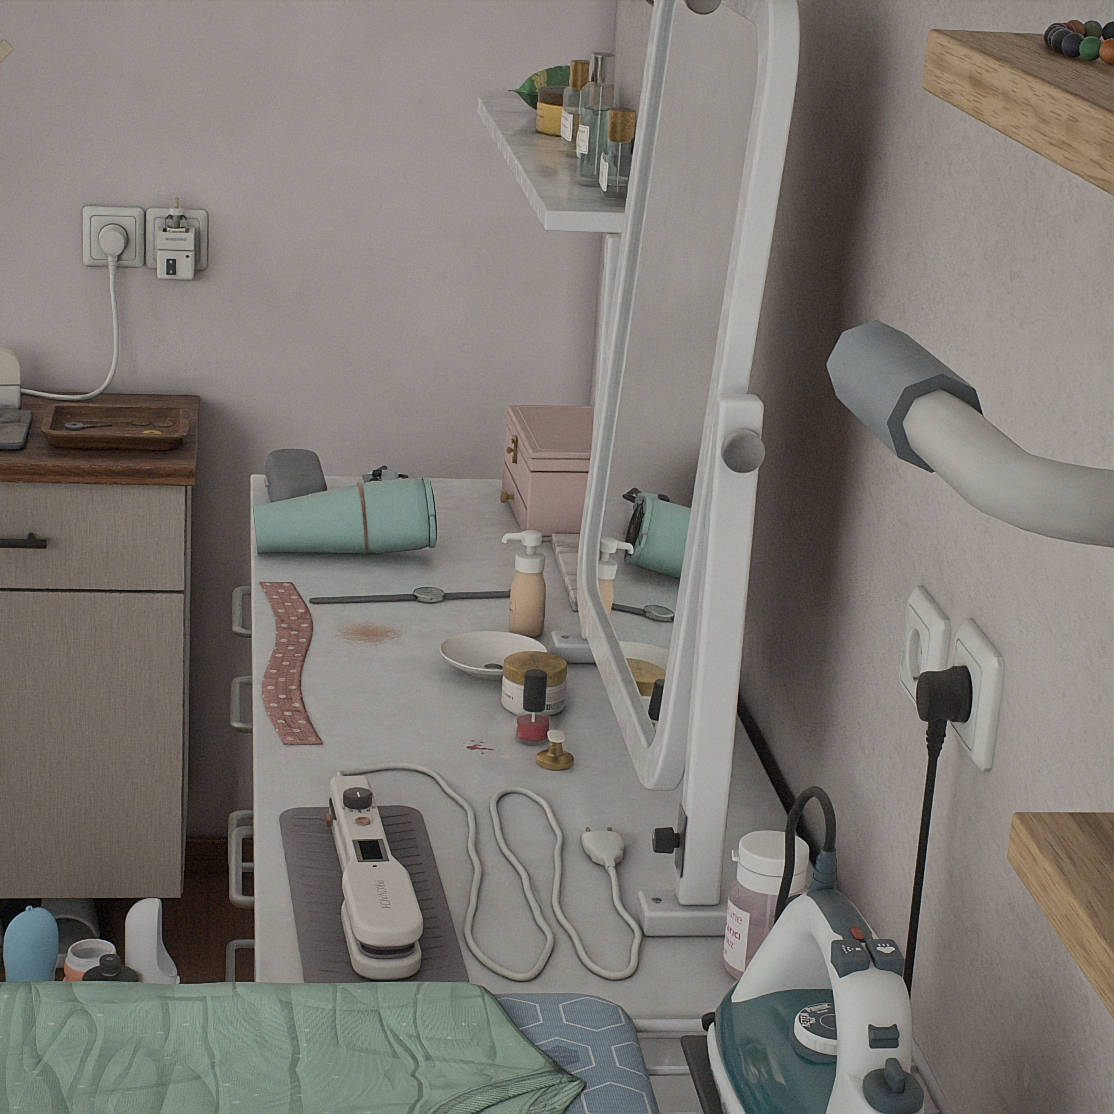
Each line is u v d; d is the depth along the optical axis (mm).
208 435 3483
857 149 2042
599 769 2242
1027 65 793
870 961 1395
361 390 3489
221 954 3456
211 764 3650
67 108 3310
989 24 1691
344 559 2755
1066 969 1506
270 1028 1553
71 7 3267
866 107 2016
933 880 1789
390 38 3332
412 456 3531
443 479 3067
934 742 1687
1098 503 241
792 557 2252
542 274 3466
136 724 3235
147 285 3402
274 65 3325
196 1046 1538
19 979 3013
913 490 1858
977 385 1703
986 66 811
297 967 1856
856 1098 1351
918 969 1824
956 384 275
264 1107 1479
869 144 2004
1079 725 1489
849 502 2049
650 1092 1537
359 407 3497
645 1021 1627
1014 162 1631
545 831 2110
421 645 2514
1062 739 1519
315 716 2320
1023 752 1593
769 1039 1492
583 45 3367
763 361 2388
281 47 3318
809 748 2175
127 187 3354
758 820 2158
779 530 2307
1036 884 959
